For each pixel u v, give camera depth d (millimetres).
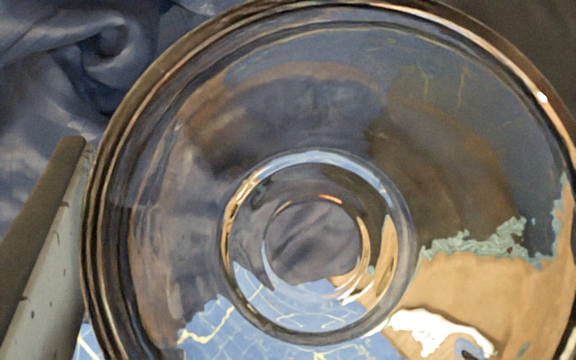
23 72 516
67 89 498
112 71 511
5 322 132
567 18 550
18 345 132
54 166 165
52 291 147
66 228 155
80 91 516
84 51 511
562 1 552
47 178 161
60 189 159
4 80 541
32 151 504
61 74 499
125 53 508
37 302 140
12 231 149
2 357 127
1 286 137
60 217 154
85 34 497
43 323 143
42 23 493
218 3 543
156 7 535
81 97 515
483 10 552
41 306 142
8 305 134
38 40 495
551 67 543
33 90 504
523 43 547
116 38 519
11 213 523
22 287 139
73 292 159
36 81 504
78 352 509
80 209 164
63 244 154
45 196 157
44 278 144
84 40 518
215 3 543
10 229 149
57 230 151
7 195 521
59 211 155
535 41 547
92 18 496
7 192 521
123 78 515
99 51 519
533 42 547
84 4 510
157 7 537
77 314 162
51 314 147
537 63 544
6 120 517
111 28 523
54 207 155
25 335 135
